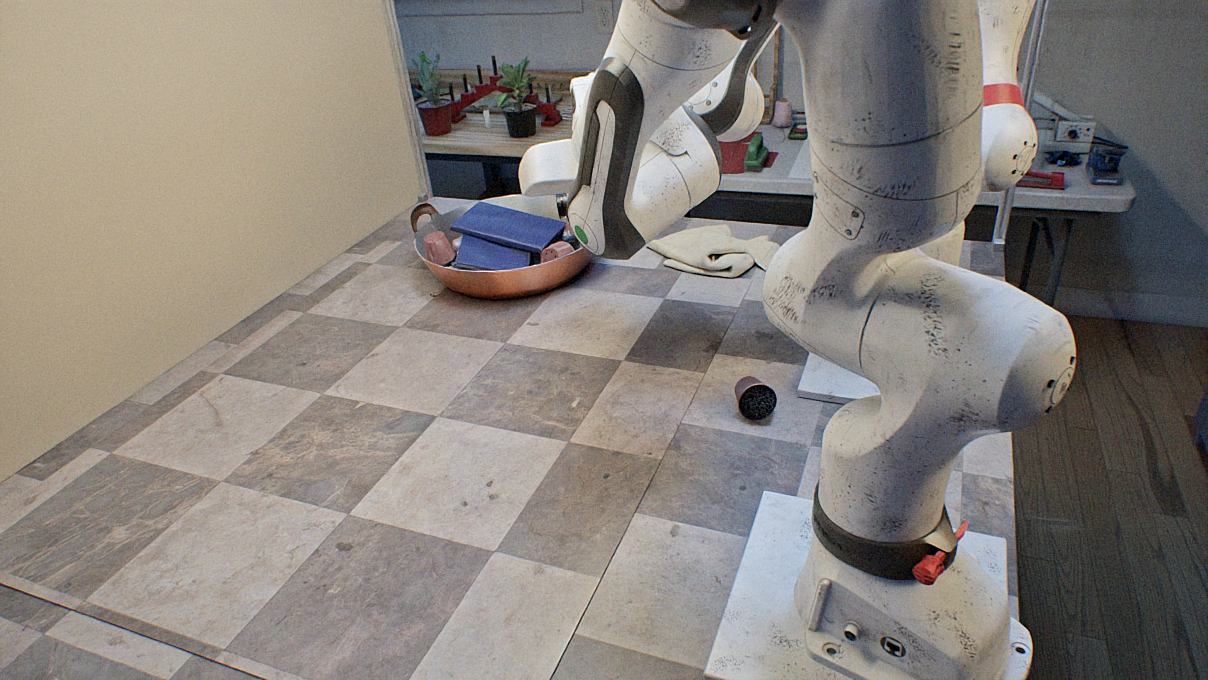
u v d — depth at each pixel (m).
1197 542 1.995
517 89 2.539
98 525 1.026
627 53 0.673
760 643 0.786
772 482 1.004
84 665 0.843
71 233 1.166
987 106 0.931
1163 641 1.767
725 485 1.005
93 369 1.225
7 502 1.083
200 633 0.865
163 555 0.971
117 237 1.233
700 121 0.871
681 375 1.218
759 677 0.755
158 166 1.282
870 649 0.749
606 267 1.554
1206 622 1.799
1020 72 2.601
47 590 0.936
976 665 0.698
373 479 1.063
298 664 0.821
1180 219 2.664
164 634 0.867
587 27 3.007
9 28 1.054
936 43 0.451
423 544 0.954
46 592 0.933
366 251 1.713
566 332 1.353
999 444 1.033
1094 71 2.530
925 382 0.583
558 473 1.045
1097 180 2.086
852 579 0.730
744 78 0.946
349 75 1.662
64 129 1.137
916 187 0.504
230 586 0.920
